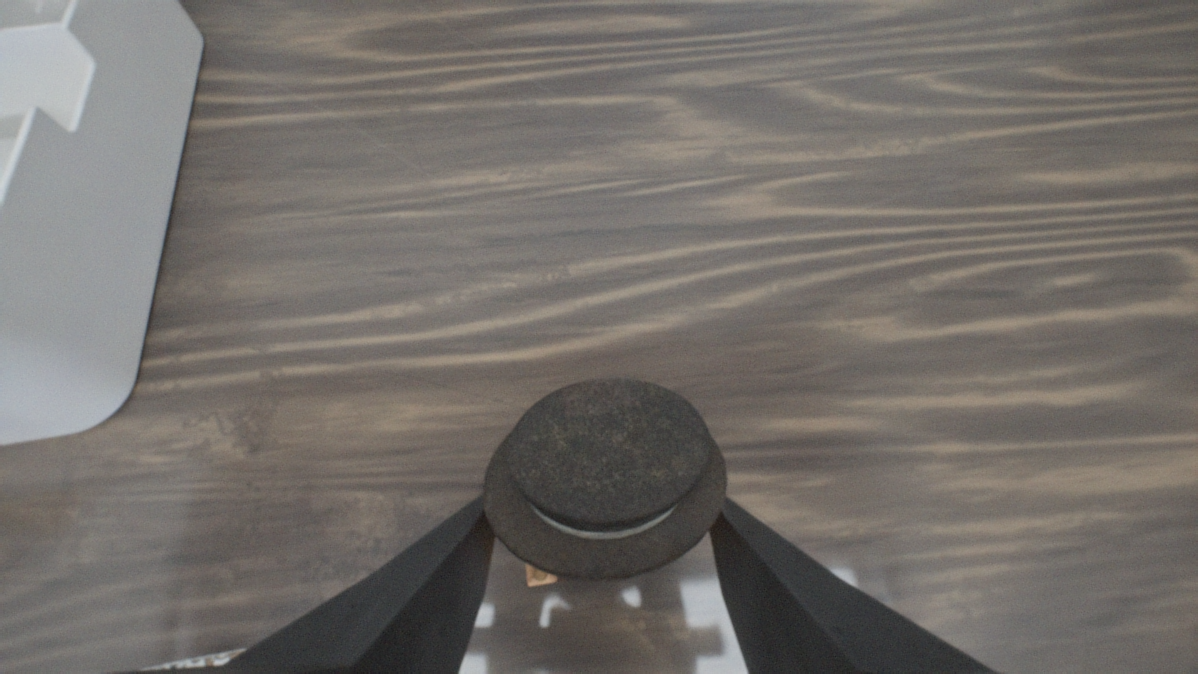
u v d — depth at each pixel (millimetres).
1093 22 336
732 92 308
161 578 199
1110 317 247
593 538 89
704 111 302
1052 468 217
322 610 75
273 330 242
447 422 225
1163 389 232
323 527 207
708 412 227
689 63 319
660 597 197
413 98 305
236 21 333
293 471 216
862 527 207
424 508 210
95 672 186
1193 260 261
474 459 218
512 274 256
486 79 312
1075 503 212
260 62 317
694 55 322
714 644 190
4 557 202
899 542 205
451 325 244
